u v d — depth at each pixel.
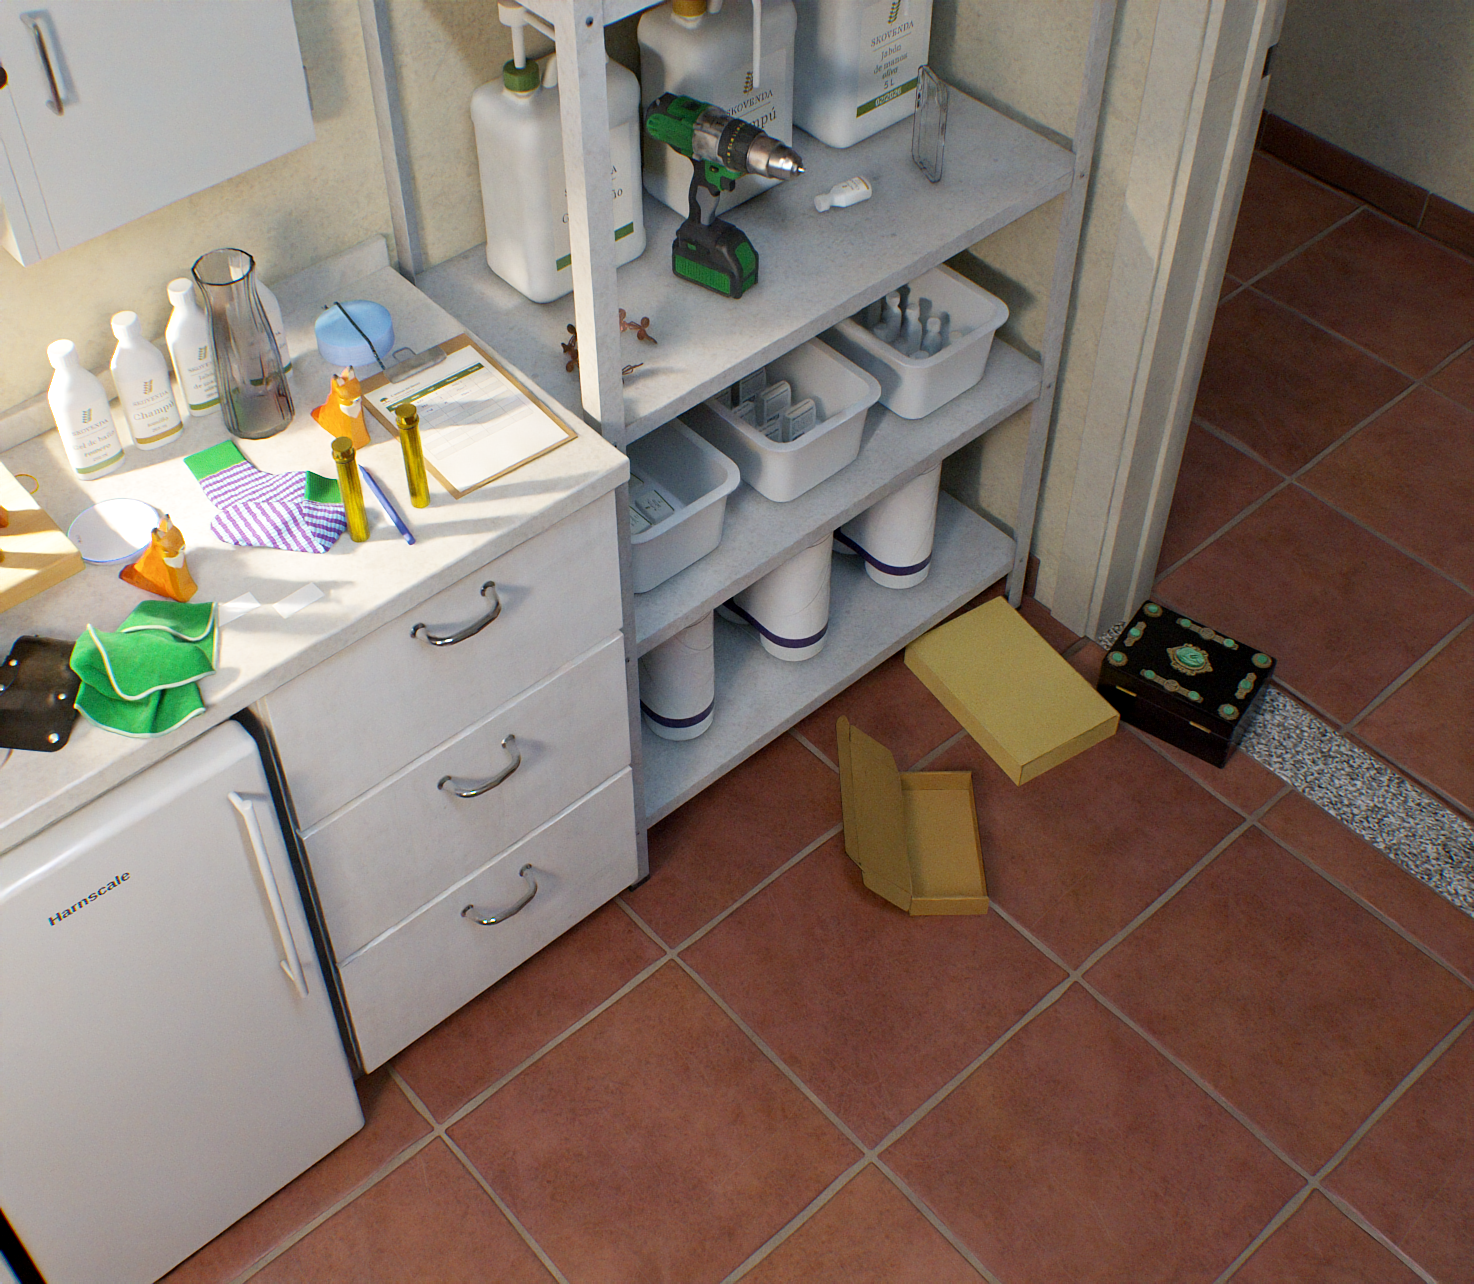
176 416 2.029
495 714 2.157
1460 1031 2.554
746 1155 2.431
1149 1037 2.551
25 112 1.773
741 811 2.827
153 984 1.953
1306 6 3.836
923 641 3.004
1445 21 3.607
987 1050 2.539
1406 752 2.897
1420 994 2.592
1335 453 3.390
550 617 2.123
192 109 1.896
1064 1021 2.567
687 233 2.269
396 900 2.221
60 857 1.761
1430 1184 2.395
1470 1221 2.359
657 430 2.527
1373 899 2.704
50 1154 1.990
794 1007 2.586
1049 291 2.743
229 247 2.115
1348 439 3.417
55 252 1.878
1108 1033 2.554
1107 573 2.955
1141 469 2.826
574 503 1.998
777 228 2.393
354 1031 2.323
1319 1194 2.386
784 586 2.732
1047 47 2.513
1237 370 3.560
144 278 2.059
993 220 2.414
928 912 2.686
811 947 2.655
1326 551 3.212
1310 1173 2.408
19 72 1.747
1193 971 2.622
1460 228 3.793
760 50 2.188
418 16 2.120
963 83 2.674
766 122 2.371
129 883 1.840
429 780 2.134
